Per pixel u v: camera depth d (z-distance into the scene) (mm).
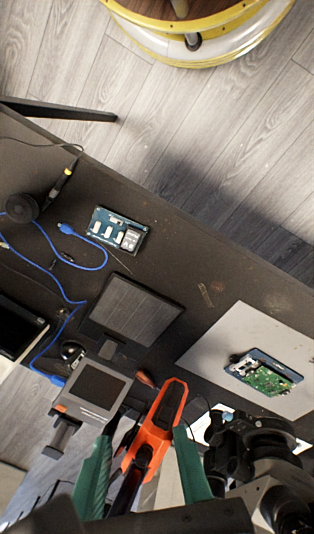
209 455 620
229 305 615
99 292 660
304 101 995
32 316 705
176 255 576
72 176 531
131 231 536
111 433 786
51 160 522
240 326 635
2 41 1066
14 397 2314
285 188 1150
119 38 998
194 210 1264
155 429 247
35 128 525
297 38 918
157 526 140
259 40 874
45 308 717
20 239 624
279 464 445
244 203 1210
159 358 735
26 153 524
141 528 140
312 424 762
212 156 1138
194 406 811
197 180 1196
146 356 740
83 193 544
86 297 674
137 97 1079
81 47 1031
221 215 1254
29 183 553
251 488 429
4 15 1025
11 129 506
